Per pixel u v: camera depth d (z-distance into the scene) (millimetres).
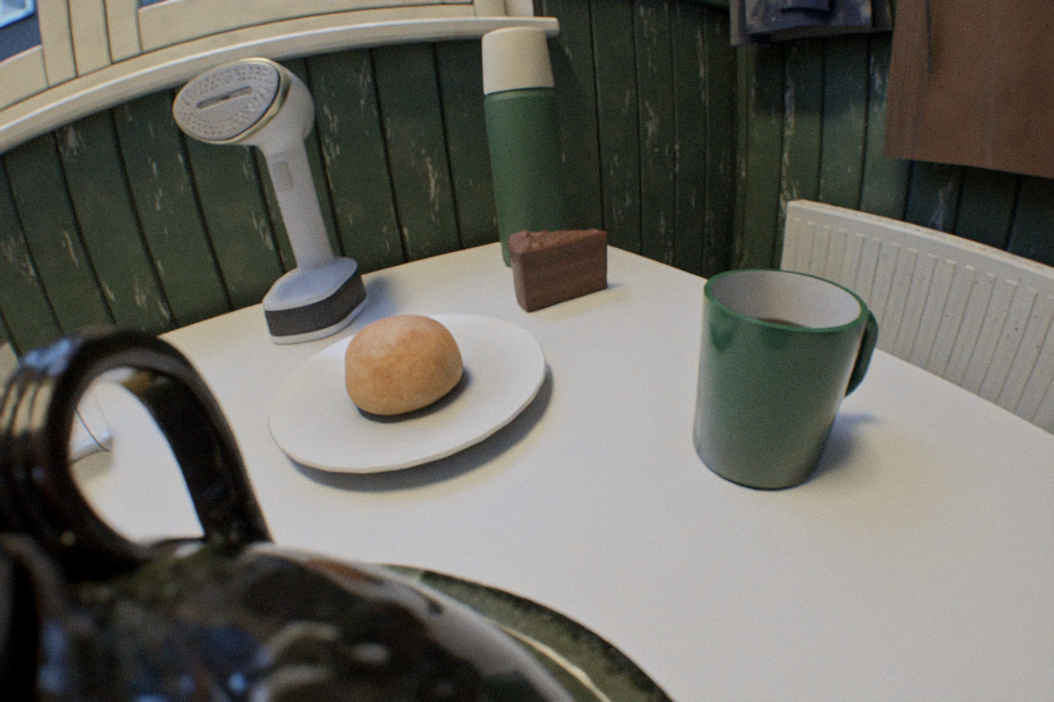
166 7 421
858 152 661
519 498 226
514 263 431
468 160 665
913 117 495
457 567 189
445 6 622
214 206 514
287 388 312
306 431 271
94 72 405
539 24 586
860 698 110
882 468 207
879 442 225
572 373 332
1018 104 327
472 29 548
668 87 771
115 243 457
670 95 781
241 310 557
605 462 244
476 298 491
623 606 165
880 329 659
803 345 165
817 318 218
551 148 502
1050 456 177
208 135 301
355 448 256
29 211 369
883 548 164
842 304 199
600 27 662
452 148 645
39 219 382
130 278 485
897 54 477
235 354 423
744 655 137
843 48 599
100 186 418
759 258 959
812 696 116
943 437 217
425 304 490
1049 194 385
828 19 529
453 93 609
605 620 160
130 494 232
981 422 220
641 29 695
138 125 417
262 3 492
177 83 416
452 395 308
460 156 656
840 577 157
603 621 160
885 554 161
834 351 165
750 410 191
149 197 462
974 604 124
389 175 622
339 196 597
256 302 595
